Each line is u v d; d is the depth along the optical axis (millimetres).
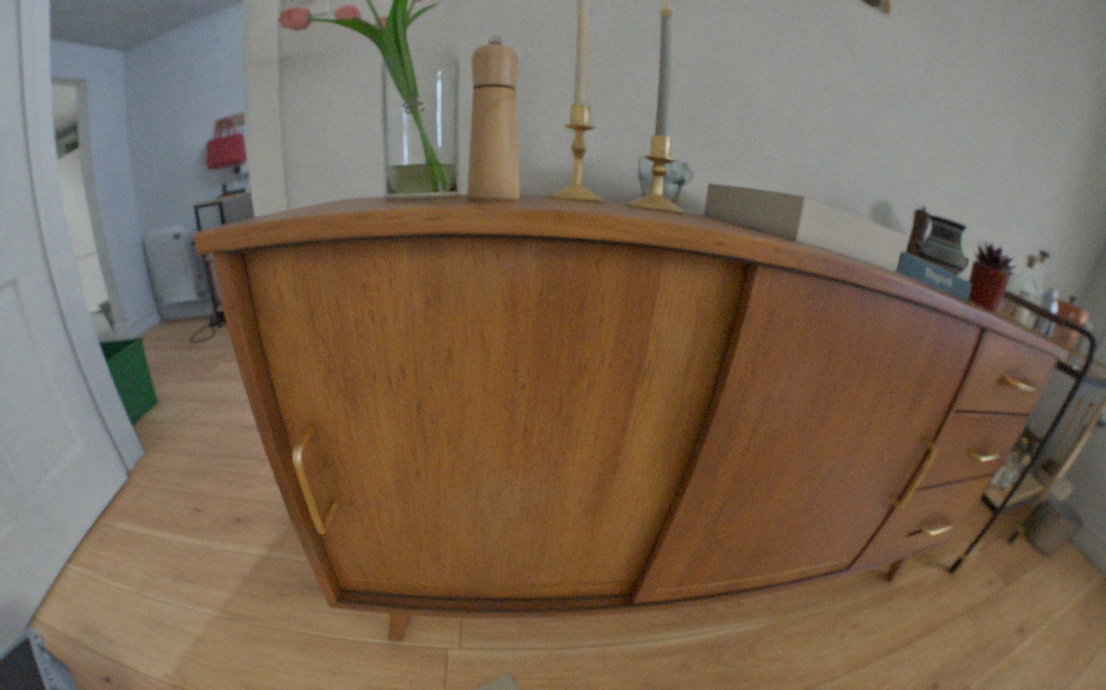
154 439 1341
